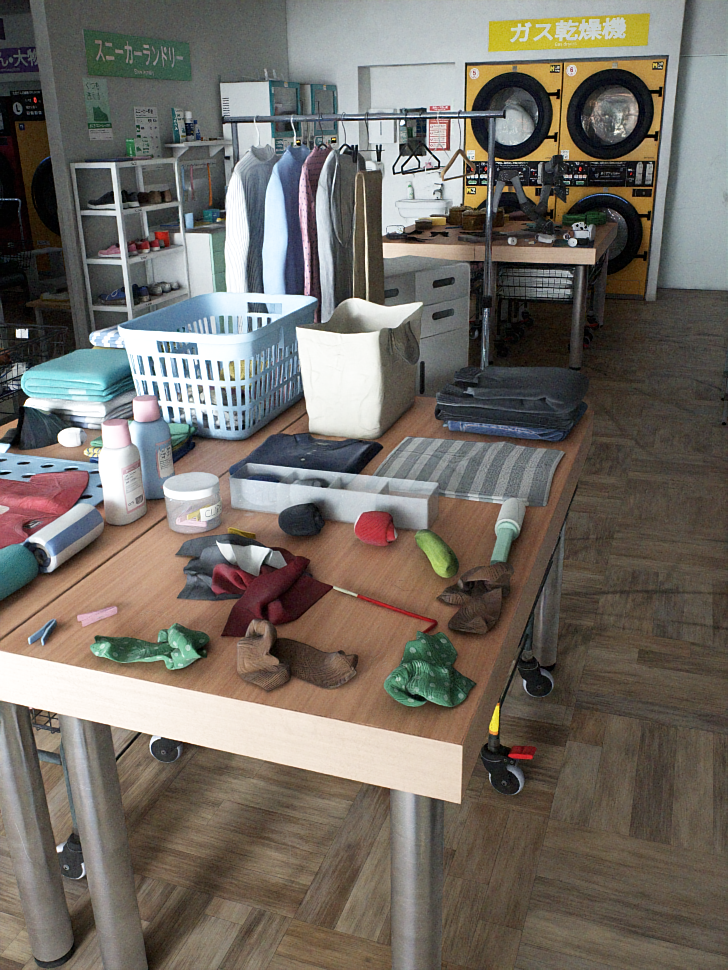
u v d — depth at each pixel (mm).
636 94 7408
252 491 1864
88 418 2382
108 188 5980
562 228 6509
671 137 7472
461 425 2289
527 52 7601
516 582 1558
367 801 2179
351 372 2208
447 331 4470
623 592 3113
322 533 1758
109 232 6044
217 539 1704
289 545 1711
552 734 2403
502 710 2505
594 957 1760
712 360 6027
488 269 3311
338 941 1806
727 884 1920
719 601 3042
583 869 1968
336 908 1883
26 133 9470
